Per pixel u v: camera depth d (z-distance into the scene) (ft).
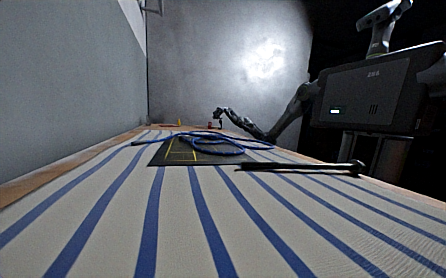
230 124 3.753
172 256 0.257
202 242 0.289
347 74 2.063
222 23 3.202
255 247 0.286
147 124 2.395
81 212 0.348
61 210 0.349
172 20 2.917
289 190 0.526
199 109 3.440
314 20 3.851
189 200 0.426
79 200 0.391
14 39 0.498
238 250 0.277
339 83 2.155
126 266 0.236
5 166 0.473
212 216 0.366
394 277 0.245
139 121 2.343
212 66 3.326
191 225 0.332
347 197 0.504
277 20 3.555
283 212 0.400
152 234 0.301
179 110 3.311
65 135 0.736
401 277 0.246
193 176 0.590
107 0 1.193
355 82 1.980
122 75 1.552
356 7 10.651
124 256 0.252
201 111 3.464
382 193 0.547
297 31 3.772
